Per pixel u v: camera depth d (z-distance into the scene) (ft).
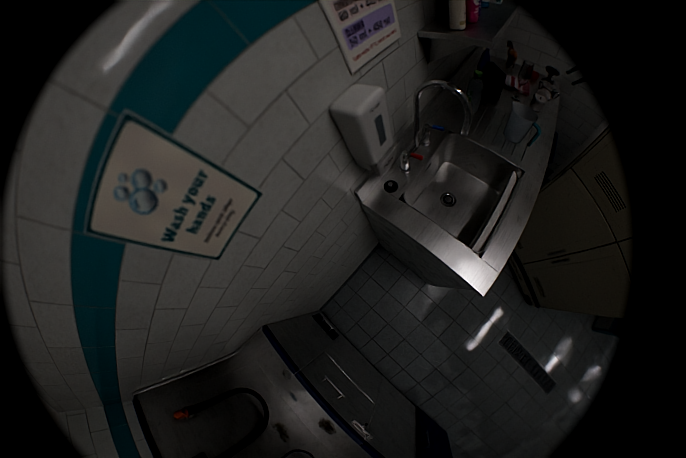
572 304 1.081
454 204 2.179
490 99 1.472
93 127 0.278
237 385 3.154
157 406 1.580
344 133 1.186
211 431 1.849
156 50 0.268
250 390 3.053
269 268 1.861
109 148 0.377
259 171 1.055
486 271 1.365
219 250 1.221
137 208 0.626
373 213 2.259
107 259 0.602
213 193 0.919
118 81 0.249
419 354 3.644
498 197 1.818
